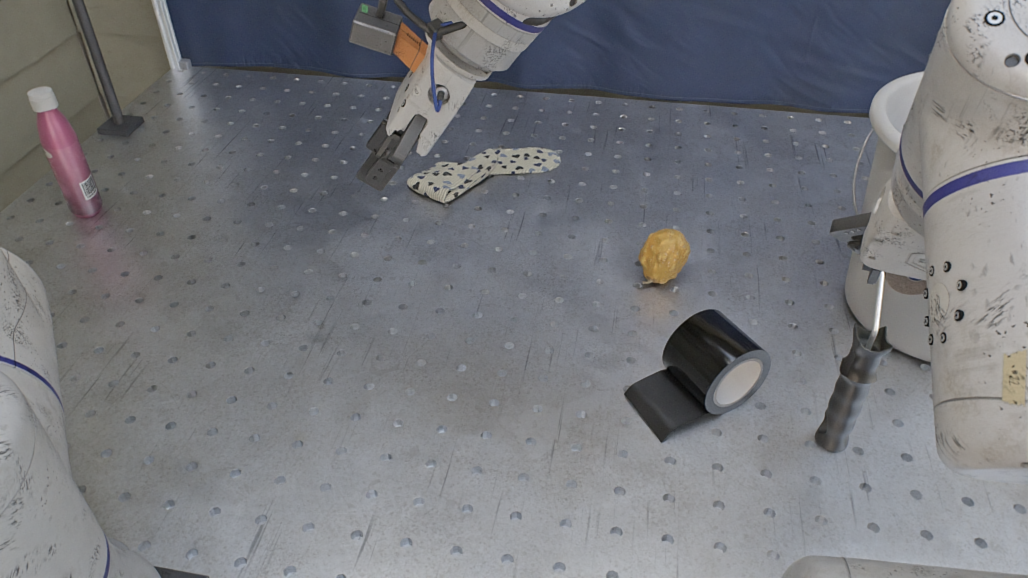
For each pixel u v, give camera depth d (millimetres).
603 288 1091
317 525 803
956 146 394
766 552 777
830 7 1375
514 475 850
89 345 1009
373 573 761
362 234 1196
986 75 355
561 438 888
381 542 788
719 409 903
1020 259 355
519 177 1318
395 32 734
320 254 1155
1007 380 345
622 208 1243
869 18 1374
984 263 366
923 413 914
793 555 774
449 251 1159
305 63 1637
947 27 375
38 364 617
